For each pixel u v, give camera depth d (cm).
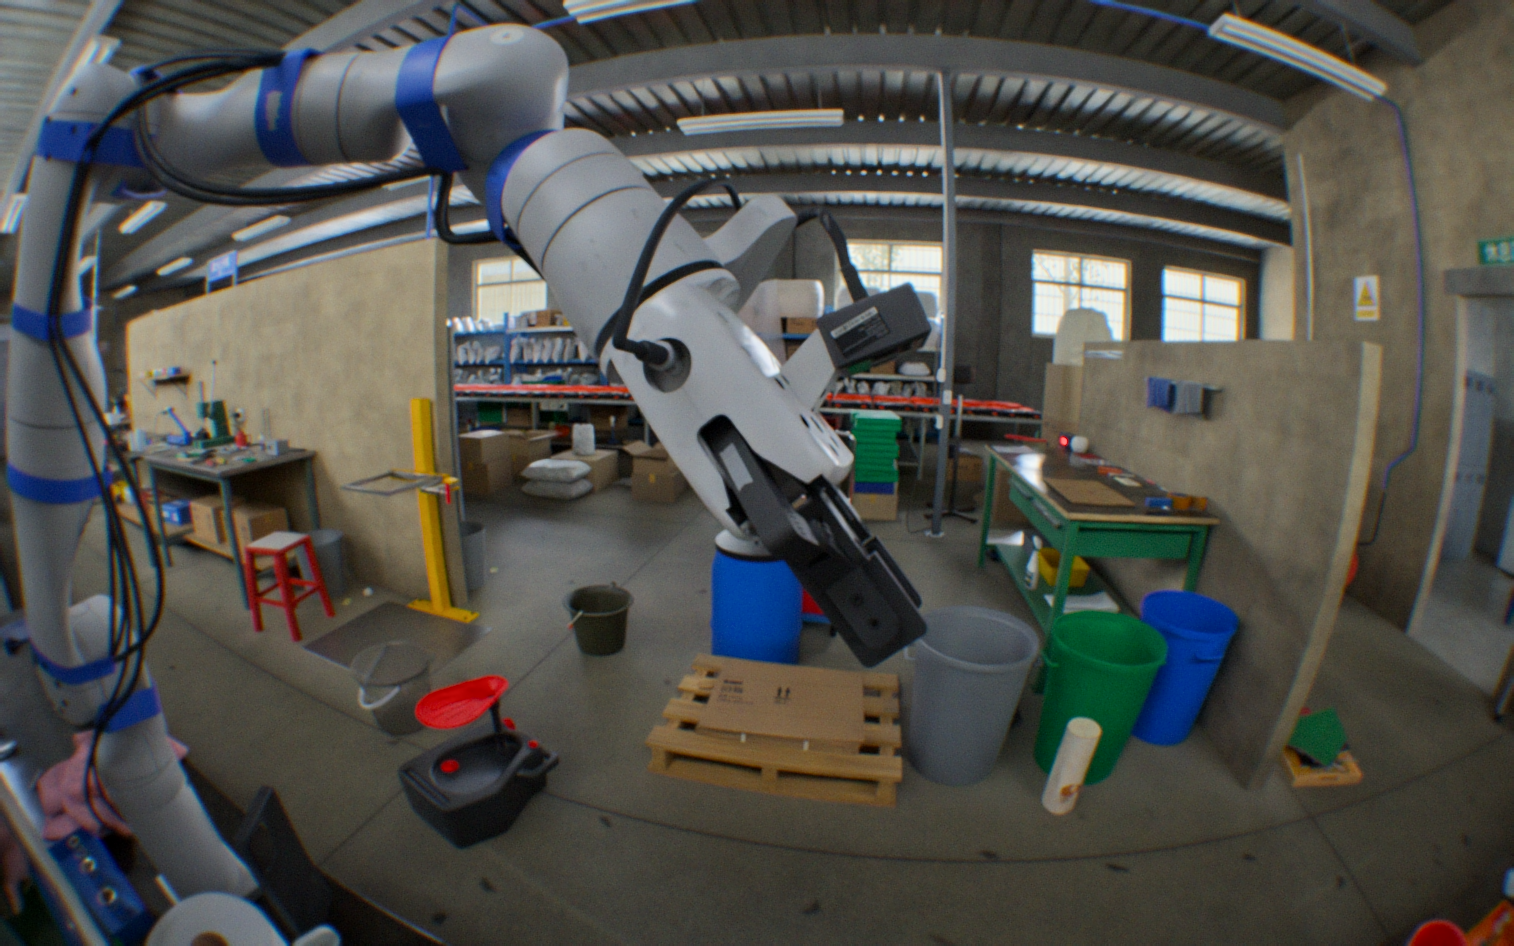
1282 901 72.2
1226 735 140.4
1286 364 131.3
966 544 388.0
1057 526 202.7
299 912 30.0
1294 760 122.2
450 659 221.1
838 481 20.5
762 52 362.3
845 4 306.0
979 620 178.0
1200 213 585.9
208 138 22.1
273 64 19.6
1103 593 250.3
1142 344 246.4
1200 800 123.2
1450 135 102.2
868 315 21.4
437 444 256.3
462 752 146.1
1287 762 120.5
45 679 18.9
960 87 412.5
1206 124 356.4
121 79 15.4
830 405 606.2
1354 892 58.8
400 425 260.4
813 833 139.5
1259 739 121.0
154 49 187.0
